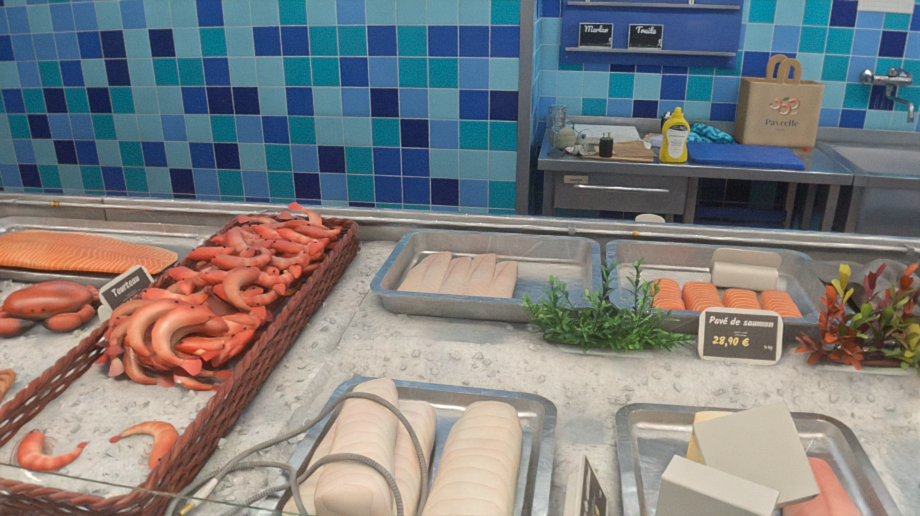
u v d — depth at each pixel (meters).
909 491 0.646
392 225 1.200
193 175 2.633
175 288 0.905
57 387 0.755
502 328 0.904
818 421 0.730
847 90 2.640
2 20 2.515
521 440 0.700
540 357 0.839
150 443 0.679
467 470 0.628
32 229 1.286
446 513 0.579
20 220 1.298
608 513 0.631
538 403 0.772
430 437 0.702
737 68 2.686
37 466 0.632
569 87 2.832
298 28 2.339
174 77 2.488
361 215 1.203
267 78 2.429
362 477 0.568
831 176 2.243
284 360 0.861
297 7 2.311
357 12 2.284
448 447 0.668
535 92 2.583
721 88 2.727
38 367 0.849
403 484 0.620
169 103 2.532
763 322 0.812
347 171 2.517
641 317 0.882
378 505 0.555
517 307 0.906
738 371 0.802
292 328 0.889
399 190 2.511
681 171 2.328
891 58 2.562
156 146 2.612
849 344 0.768
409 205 2.527
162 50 2.454
